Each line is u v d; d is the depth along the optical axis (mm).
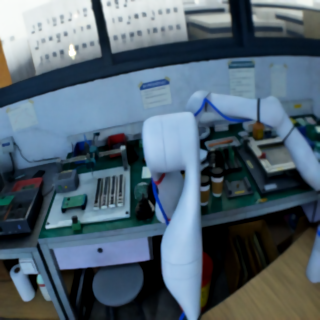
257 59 1464
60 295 1468
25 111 1872
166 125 471
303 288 814
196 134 460
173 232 520
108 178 1482
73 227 1267
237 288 1546
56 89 1777
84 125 1867
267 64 1460
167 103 1716
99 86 1734
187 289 525
